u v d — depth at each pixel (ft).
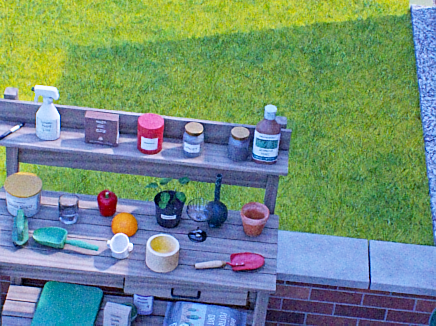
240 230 15.650
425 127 22.681
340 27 25.286
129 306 16.601
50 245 14.998
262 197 20.880
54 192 15.905
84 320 16.476
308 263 17.000
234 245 15.424
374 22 25.551
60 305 16.651
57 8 24.820
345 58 24.352
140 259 15.081
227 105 22.837
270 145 14.806
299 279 16.866
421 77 23.946
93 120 14.790
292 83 23.562
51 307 16.608
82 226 15.452
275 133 14.707
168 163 14.935
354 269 16.987
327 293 17.110
